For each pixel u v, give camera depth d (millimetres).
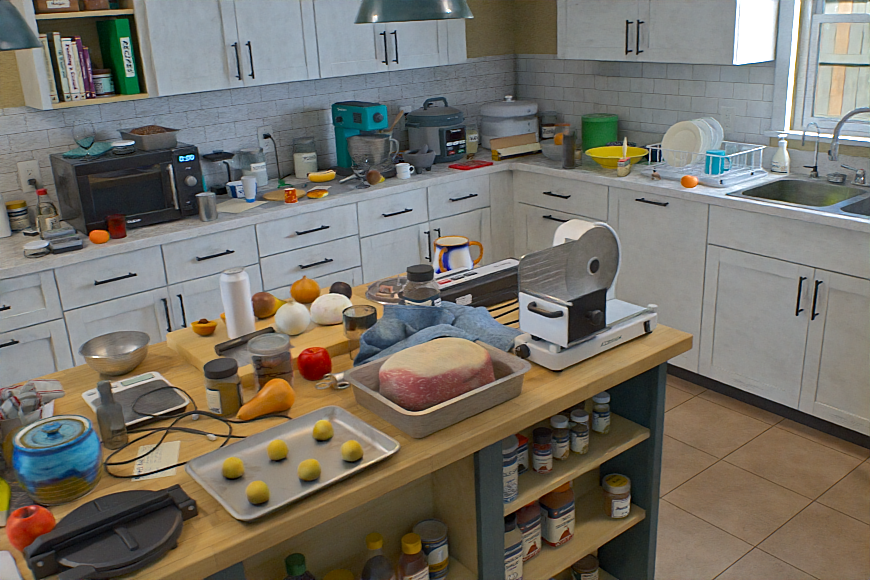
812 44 3416
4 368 2825
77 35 3262
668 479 2933
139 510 1247
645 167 3619
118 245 2952
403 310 1906
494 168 4021
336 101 4090
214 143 3742
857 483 2838
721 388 3529
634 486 2119
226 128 3761
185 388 1762
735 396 3480
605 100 4312
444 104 4157
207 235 3179
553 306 1687
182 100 3600
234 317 1895
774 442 3132
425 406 1542
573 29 3957
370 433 1504
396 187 3675
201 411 1619
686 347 1895
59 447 1313
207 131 3707
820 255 2918
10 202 3213
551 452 1840
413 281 1870
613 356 1809
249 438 1492
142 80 3262
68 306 2907
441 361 1565
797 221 2958
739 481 2895
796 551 2511
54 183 3347
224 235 3224
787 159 3477
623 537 2201
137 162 3074
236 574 1307
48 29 3189
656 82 4025
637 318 1884
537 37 4593
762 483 2874
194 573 1198
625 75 4166
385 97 4268
